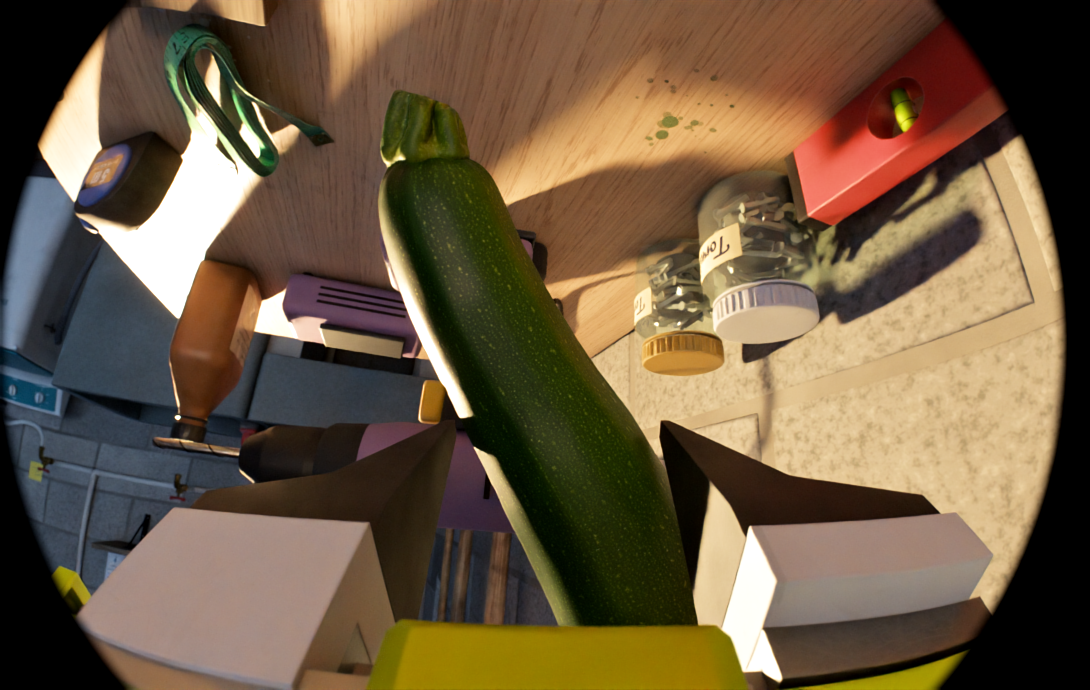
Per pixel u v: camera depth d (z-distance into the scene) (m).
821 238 0.321
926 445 0.227
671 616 0.111
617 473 0.114
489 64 0.238
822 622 0.062
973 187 0.217
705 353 0.344
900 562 0.059
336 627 0.059
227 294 0.451
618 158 0.298
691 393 0.441
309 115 0.276
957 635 0.055
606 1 0.201
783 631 0.062
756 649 0.064
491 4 0.206
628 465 0.116
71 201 1.473
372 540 0.073
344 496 0.082
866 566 0.060
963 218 0.222
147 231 0.411
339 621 0.060
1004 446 0.187
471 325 0.111
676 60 0.227
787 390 0.333
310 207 0.369
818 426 0.300
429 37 0.224
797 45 0.209
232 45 0.226
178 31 0.201
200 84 0.224
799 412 0.318
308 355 1.650
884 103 0.221
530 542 0.122
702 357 0.353
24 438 1.576
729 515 0.077
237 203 0.366
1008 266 0.196
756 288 0.271
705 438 0.114
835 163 0.241
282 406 1.400
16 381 1.517
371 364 2.178
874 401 0.263
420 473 0.100
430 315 0.114
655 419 0.493
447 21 0.215
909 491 0.231
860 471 0.263
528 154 0.300
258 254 0.446
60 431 1.653
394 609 0.082
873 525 0.067
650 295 0.369
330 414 1.438
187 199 0.362
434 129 0.113
